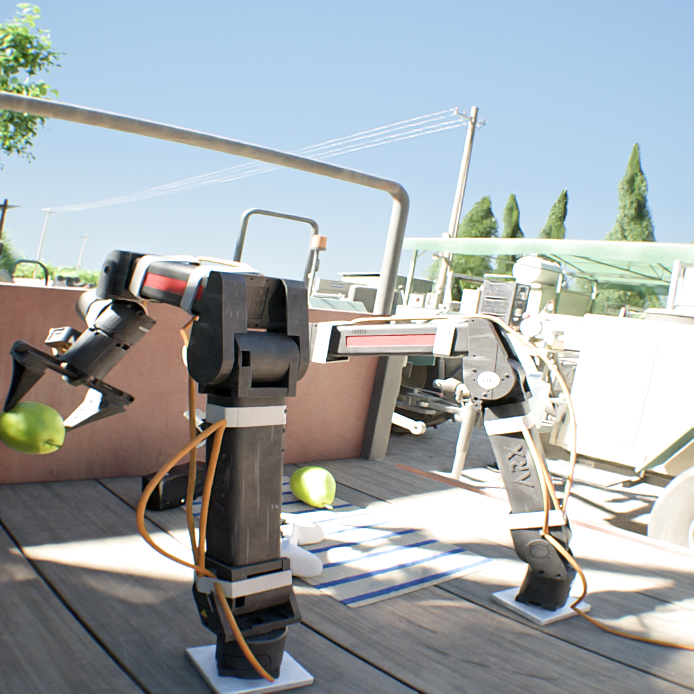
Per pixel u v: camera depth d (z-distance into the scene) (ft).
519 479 2.430
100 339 2.307
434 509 3.773
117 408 2.419
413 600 2.475
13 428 2.164
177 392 3.838
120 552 2.614
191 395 1.985
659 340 7.845
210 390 1.830
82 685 1.572
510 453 2.441
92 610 2.053
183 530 2.990
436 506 3.837
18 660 1.635
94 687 1.574
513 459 2.441
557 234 76.859
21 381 2.161
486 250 39.920
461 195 49.620
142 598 2.215
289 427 4.436
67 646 1.777
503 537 3.355
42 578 2.278
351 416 4.784
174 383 3.814
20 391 2.184
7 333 3.124
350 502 3.760
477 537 3.326
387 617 2.299
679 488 6.789
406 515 3.611
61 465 3.440
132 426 3.688
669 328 7.753
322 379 4.537
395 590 2.554
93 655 1.753
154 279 2.090
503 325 2.553
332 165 4.196
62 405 3.390
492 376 2.409
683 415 7.548
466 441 11.193
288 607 1.835
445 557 2.987
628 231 67.037
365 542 3.106
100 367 2.322
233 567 1.703
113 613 2.059
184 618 2.107
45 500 3.107
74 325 3.353
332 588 2.517
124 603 2.150
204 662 1.776
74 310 3.336
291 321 1.832
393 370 4.822
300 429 4.502
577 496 11.210
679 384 7.617
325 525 3.301
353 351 2.676
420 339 2.570
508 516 2.431
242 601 1.716
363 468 4.599
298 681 1.734
